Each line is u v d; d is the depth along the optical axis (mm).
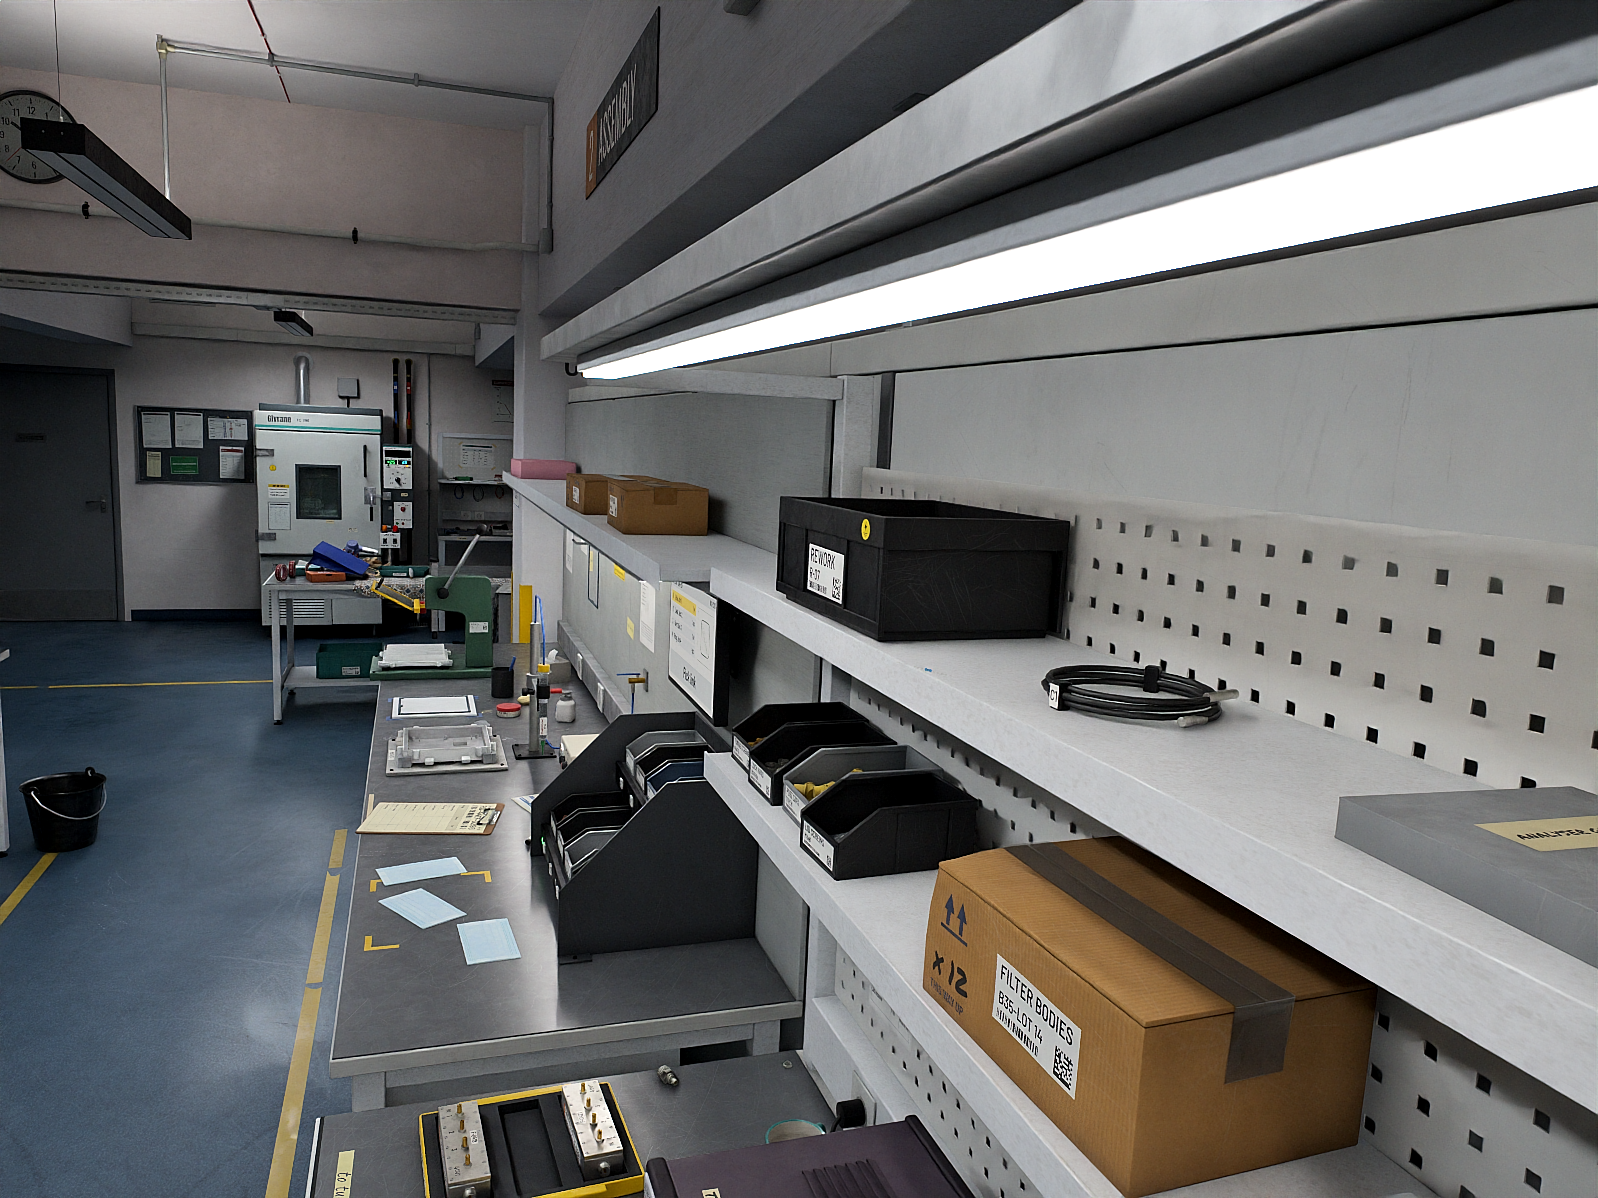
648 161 2614
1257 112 261
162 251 4594
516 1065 1864
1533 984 416
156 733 6336
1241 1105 717
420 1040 1795
